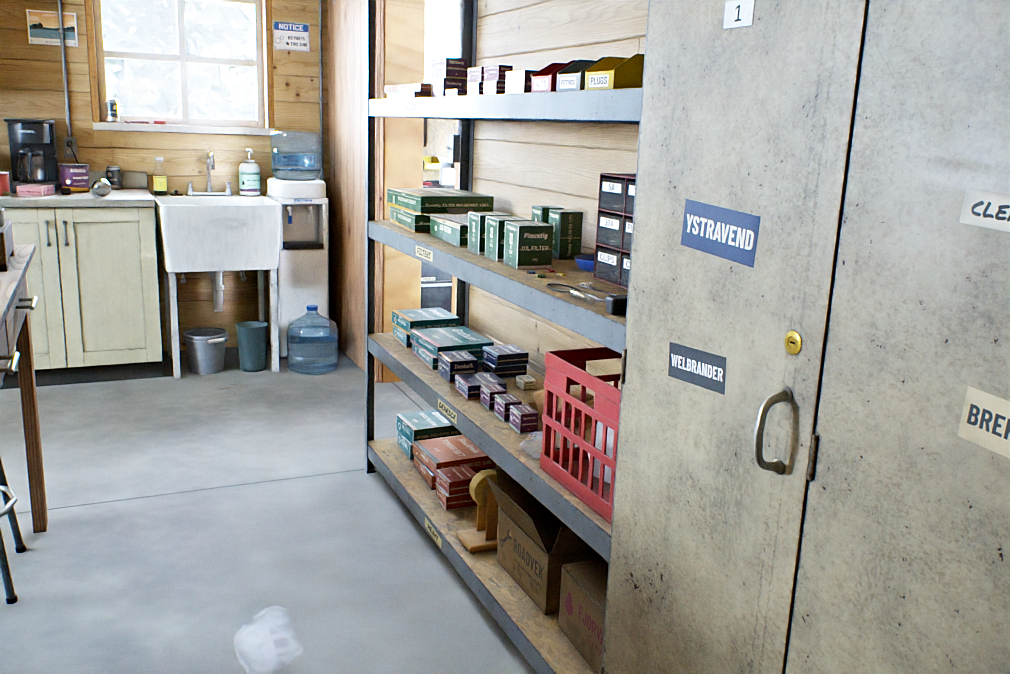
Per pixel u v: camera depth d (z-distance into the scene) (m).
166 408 3.988
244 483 3.205
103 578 2.515
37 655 2.149
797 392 1.125
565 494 1.888
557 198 2.652
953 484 0.922
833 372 1.067
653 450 1.437
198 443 3.578
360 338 4.671
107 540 2.739
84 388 4.229
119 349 4.285
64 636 2.230
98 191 4.102
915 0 0.929
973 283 0.887
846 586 1.069
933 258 0.928
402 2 4.118
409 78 4.212
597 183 2.433
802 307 1.108
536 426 2.258
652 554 1.459
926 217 0.933
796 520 1.141
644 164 1.410
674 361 1.366
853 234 1.025
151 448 3.505
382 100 2.879
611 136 2.352
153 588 2.472
